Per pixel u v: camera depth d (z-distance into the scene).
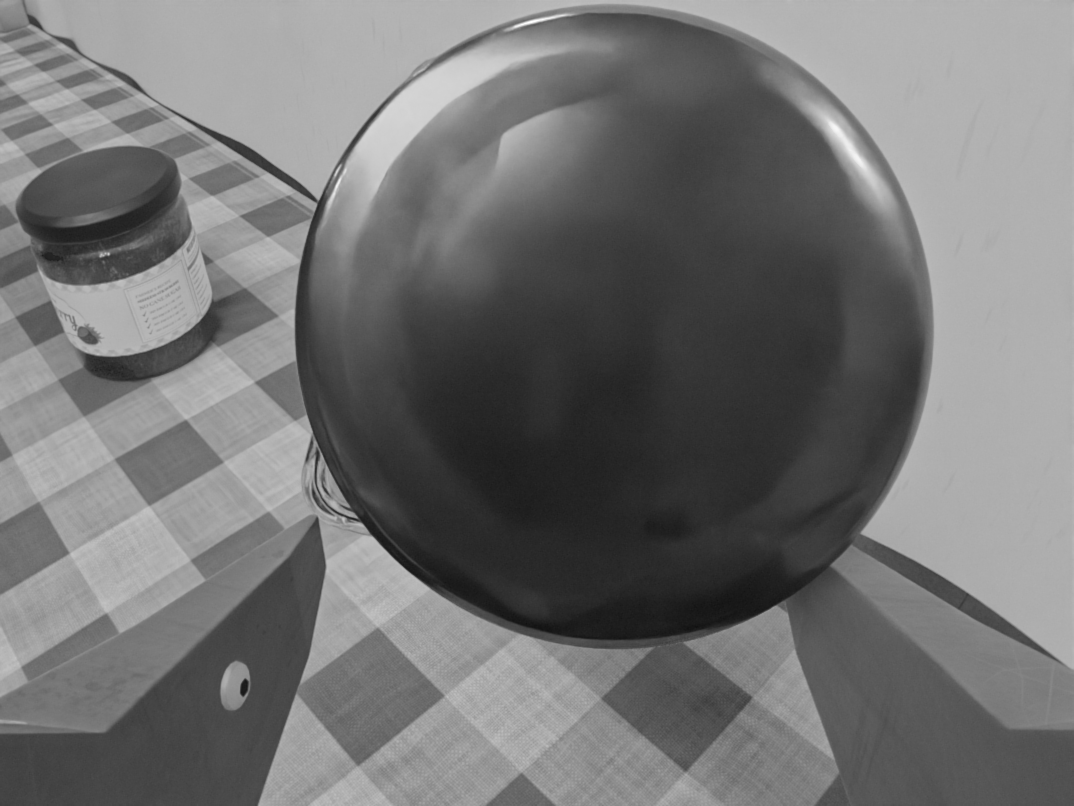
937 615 0.089
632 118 0.092
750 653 0.241
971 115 0.180
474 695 0.231
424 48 0.324
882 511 0.263
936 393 0.227
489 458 0.092
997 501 0.231
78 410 0.317
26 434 0.307
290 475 0.293
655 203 0.092
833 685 0.103
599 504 0.093
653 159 0.092
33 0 0.711
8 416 0.314
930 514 0.251
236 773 0.096
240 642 0.097
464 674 0.236
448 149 0.091
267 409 0.318
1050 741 0.062
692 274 0.092
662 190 0.092
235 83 0.465
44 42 0.673
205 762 0.088
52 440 0.304
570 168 0.092
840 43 0.194
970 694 0.073
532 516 0.092
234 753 0.095
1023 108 0.171
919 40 0.179
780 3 0.203
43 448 0.301
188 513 0.279
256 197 0.444
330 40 0.356
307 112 0.403
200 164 0.476
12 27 0.706
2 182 0.468
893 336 0.093
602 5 0.091
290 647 0.111
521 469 0.092
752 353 0.093
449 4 0.299
